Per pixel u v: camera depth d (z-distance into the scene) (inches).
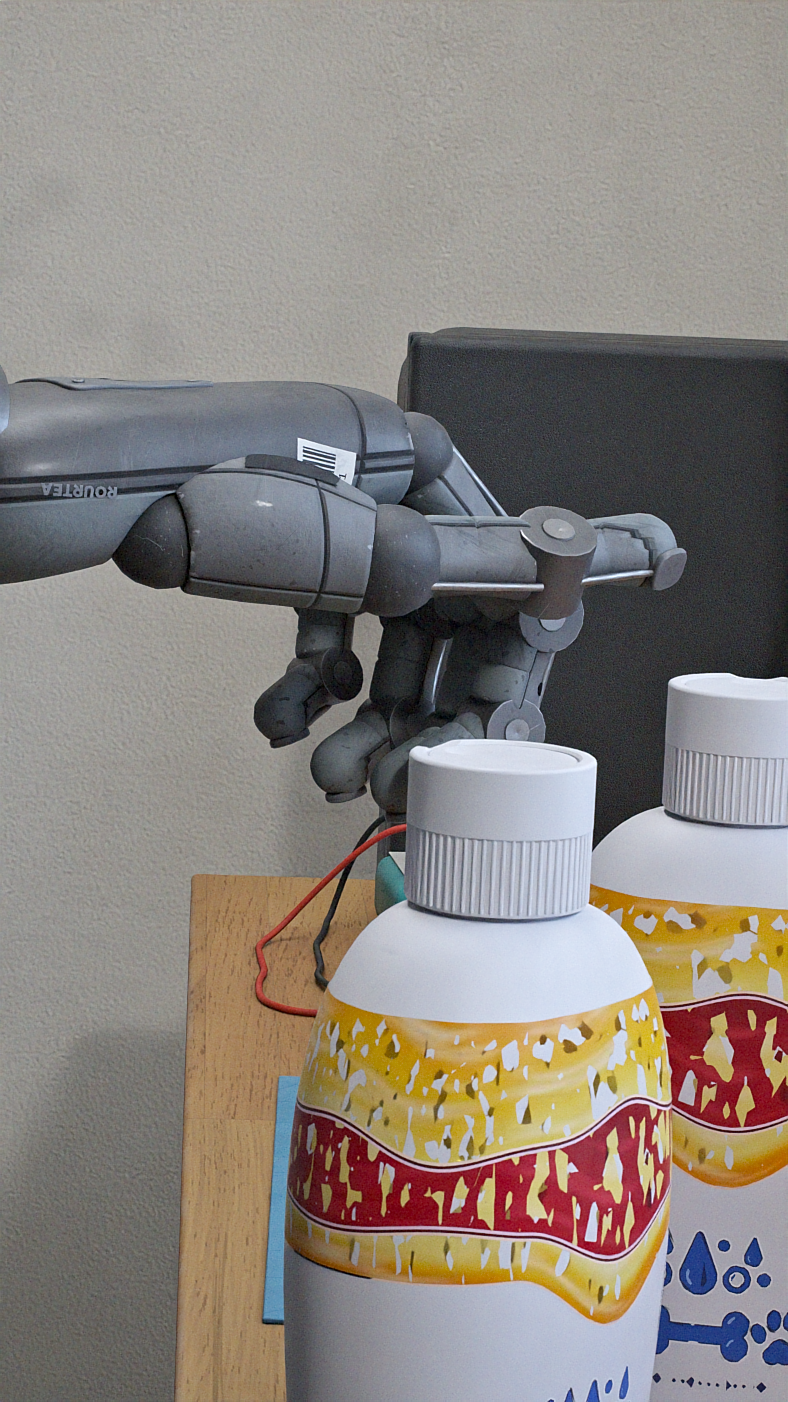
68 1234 77.88
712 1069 28.61
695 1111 28.68
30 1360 78.28
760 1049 28.54
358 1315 24.45
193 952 60.11
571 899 25.00
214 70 74.14
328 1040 24.71
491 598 34.52
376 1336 24.42
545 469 66.48
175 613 75.87
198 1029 54.79
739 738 28.66
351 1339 24.52
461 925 24.75
